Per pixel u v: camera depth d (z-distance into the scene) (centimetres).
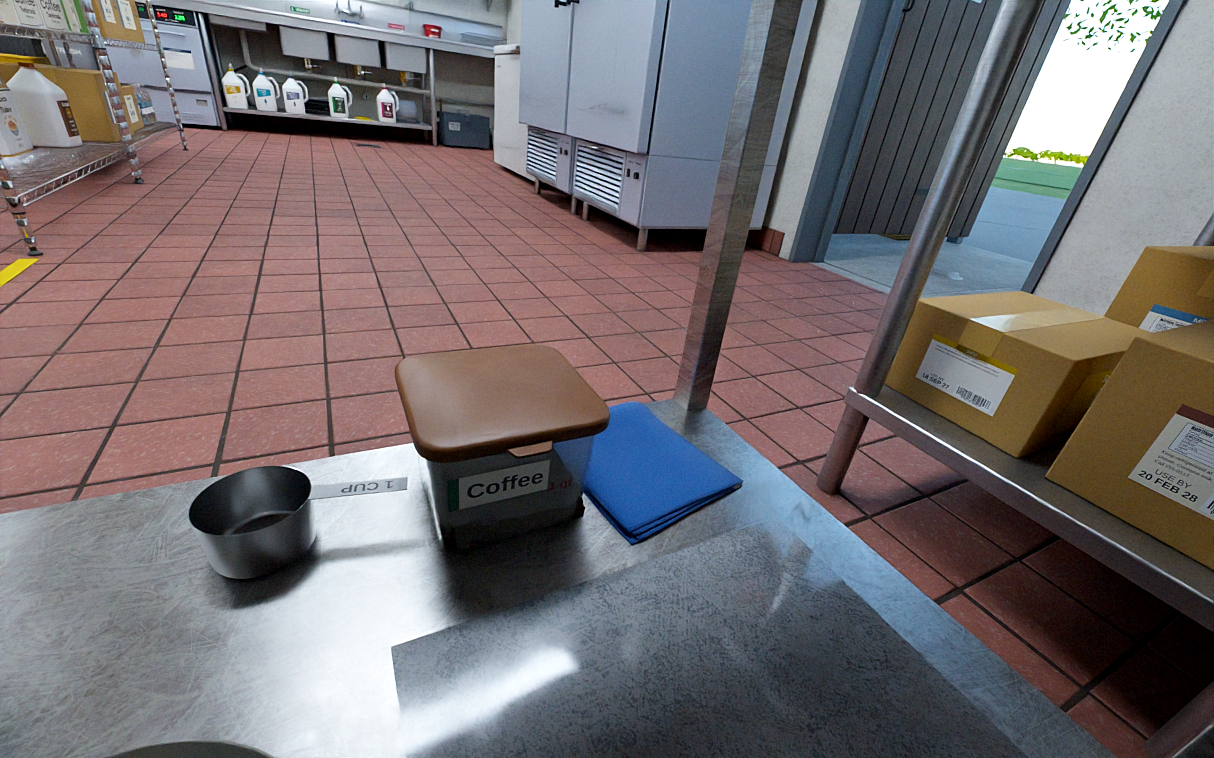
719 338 67.0
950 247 333.2
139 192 221.5
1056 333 71.5
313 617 38.0
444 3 511.9
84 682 32.4
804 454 100.8
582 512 49.7
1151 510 57.6
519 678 35.7
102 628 35.5
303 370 107.2
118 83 247.2
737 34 199.1
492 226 240.3
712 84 204.0
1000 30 59.4
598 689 35.7
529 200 310.9
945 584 74.9
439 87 543.2
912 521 86.7
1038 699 38.8
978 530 86.7
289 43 429.1
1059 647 67.5
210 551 38.5
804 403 119.6
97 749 29.5
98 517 43.8
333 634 37.0
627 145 207.6
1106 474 60.6
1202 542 54.4
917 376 80.5
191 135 390.4
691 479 56.3
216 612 37.5
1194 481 54.3
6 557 39.5
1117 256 143.7
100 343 107.5
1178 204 132.1
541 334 137.4
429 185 317.3
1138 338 56.7
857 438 85.3
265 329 121.7
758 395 120.6
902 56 250.5
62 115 203.2
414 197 279.6
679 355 135.7
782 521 53.2
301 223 207.3
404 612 39.2
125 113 250.6
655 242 249.3
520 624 39.4
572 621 40.1
